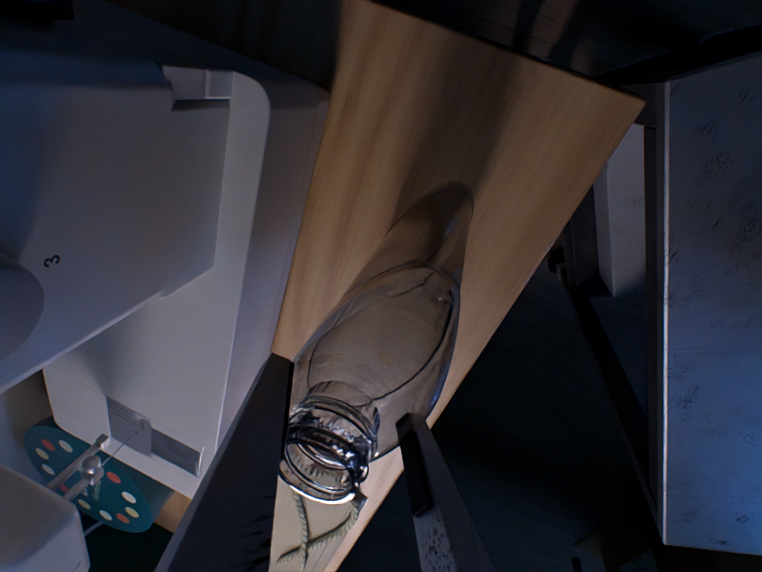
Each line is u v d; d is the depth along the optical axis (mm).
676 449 315
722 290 251
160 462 339
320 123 226
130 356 278
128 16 194
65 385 327
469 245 251
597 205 661
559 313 1025
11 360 118
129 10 235
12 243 103
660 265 263
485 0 771
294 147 201
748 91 204
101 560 638
